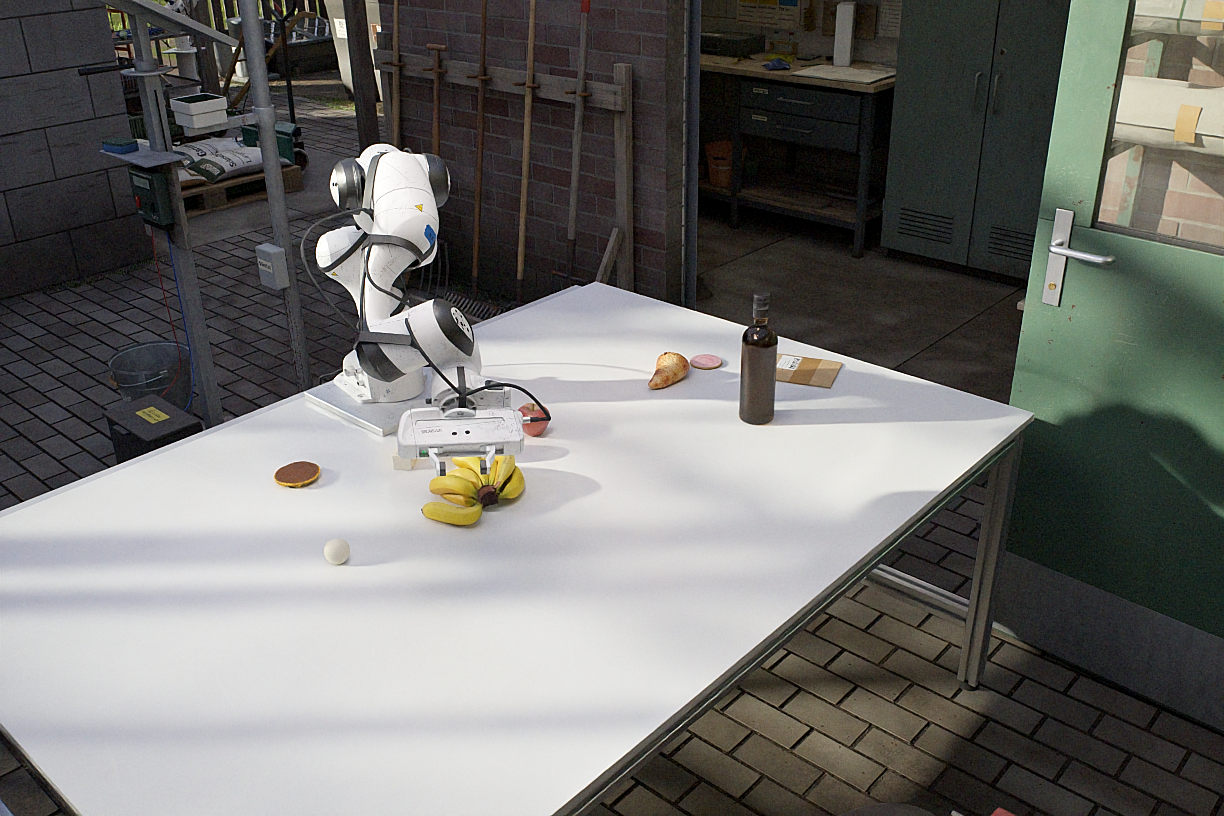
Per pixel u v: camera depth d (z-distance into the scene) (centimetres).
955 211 526.2
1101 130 231.2
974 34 490.9
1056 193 242.4
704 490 215.5
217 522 207.5
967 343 465.4
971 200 518.8
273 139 314.0
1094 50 226.8
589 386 258.0
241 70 1032.1
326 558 193.7
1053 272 248.4
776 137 568.7
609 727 157.5
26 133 515.8
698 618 179.6
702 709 168.2
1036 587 279.3
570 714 160.0
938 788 245.7
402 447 175.4
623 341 281.3
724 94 656.8
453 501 210.8
